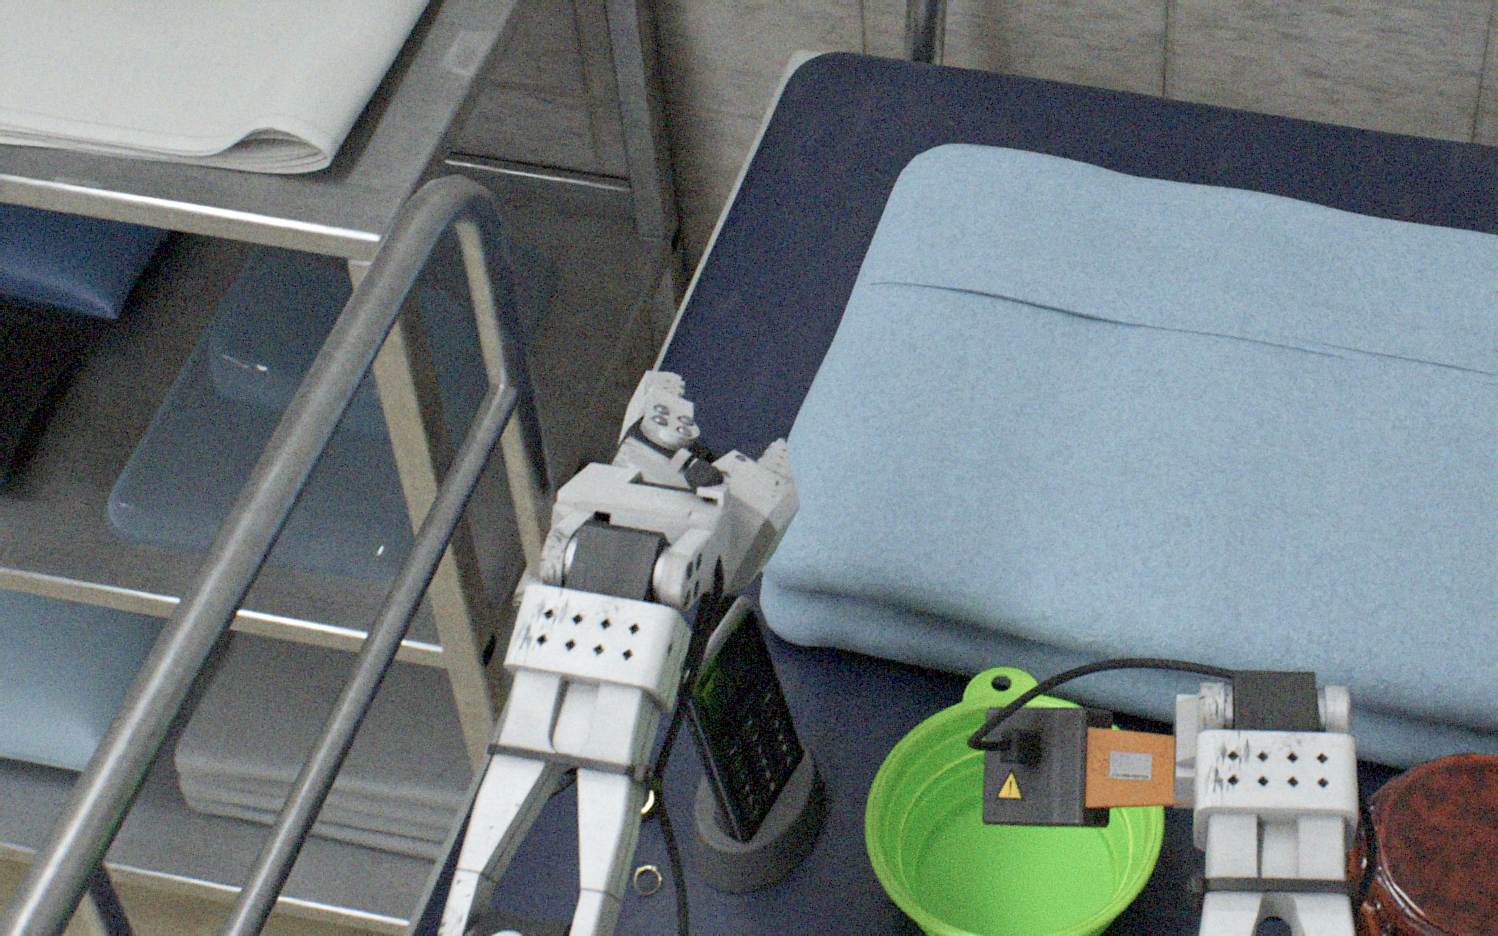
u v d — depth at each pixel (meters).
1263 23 1.726
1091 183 1.421
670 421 1.018
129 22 1.532
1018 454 1.284
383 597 1.698
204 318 1.869
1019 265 1.368
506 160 1.952
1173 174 1.552
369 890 1.933
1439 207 1.535
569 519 0.951
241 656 1.979
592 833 0.896
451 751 1.923
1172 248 1.385
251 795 1.945
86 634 1.992
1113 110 1.588
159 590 1.699
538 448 1.382
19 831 1.962
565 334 1.864
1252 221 1.404
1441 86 1.732
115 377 1.828
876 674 1.291
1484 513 1.258
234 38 1.523
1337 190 1.545
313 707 1.945
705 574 0.954
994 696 1.220
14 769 2.000
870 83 1.603
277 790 1.931
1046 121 1.580
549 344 1.857
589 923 0.883
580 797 0.902
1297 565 1.237
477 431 1.321
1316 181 1.550
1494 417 1.305
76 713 1.956
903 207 1.410
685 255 1.982
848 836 1.227
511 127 1.927
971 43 1.787
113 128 1.463
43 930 0.943
